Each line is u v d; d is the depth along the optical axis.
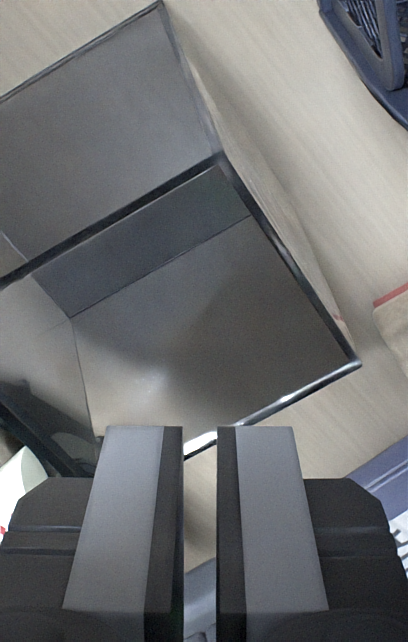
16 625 0.060
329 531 0.088
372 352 0.387
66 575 0.080
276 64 0.312
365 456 0.420
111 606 0.068
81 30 0.294
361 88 0.322
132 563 0.073
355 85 0.321
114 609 0.067
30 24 0.290
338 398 0.398
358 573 0.080
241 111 0.319
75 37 0.295
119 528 0.079
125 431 0.098
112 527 0.079
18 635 0.059
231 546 0.076
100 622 0.064
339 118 0.327
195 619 0.428
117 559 0.074
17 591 0.077
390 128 0.332
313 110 0.323
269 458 0.092
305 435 0.406
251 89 0.315
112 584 0.070
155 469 0.090
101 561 0.074
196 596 0.428
